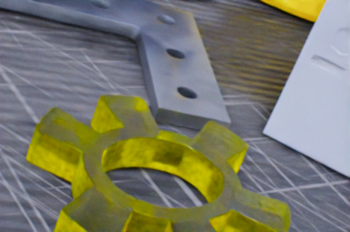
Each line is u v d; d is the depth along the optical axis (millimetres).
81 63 211
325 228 185
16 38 210
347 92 197
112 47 224
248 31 266
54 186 165
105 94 202
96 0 234
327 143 204
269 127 208
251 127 213
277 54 258
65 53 212
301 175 201
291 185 196
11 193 159
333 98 199
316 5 289
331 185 202
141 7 240
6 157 168
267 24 276
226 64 239
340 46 193
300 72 199
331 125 202
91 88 202
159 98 198
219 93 211
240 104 222
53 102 191
